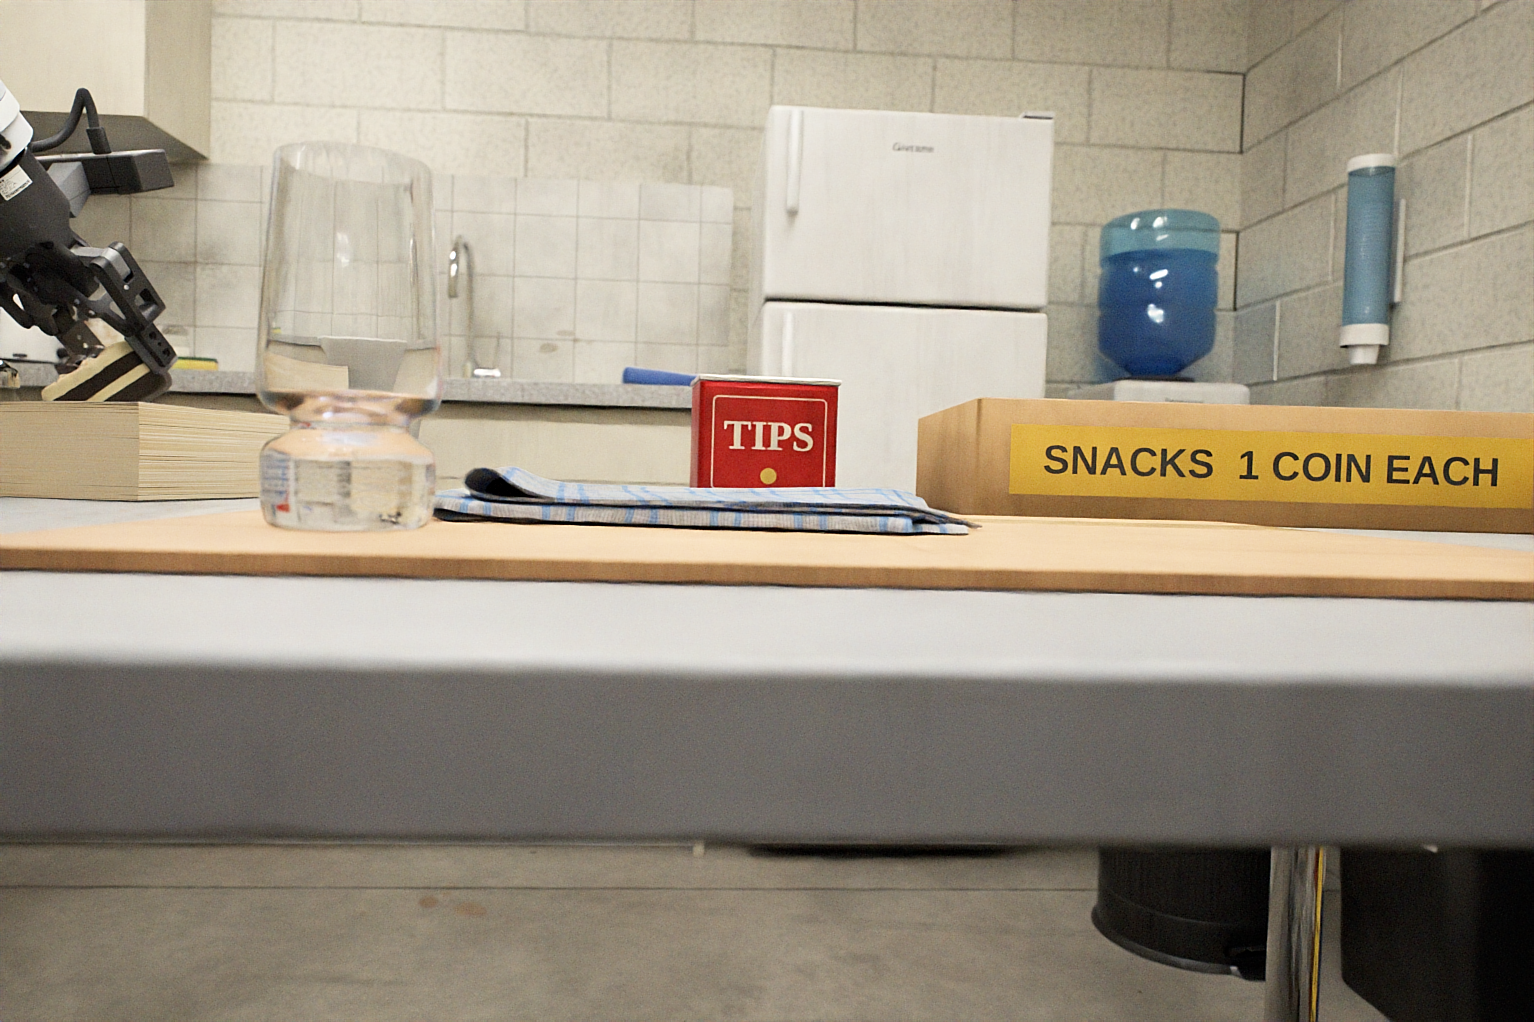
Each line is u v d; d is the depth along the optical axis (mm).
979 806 134
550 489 368
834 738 132
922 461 805
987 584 214
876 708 132
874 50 2591
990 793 134
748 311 2592
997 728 133
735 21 2565
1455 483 600
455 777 129
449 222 2528
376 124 2519
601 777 130
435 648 131
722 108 2571
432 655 130
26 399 1928
